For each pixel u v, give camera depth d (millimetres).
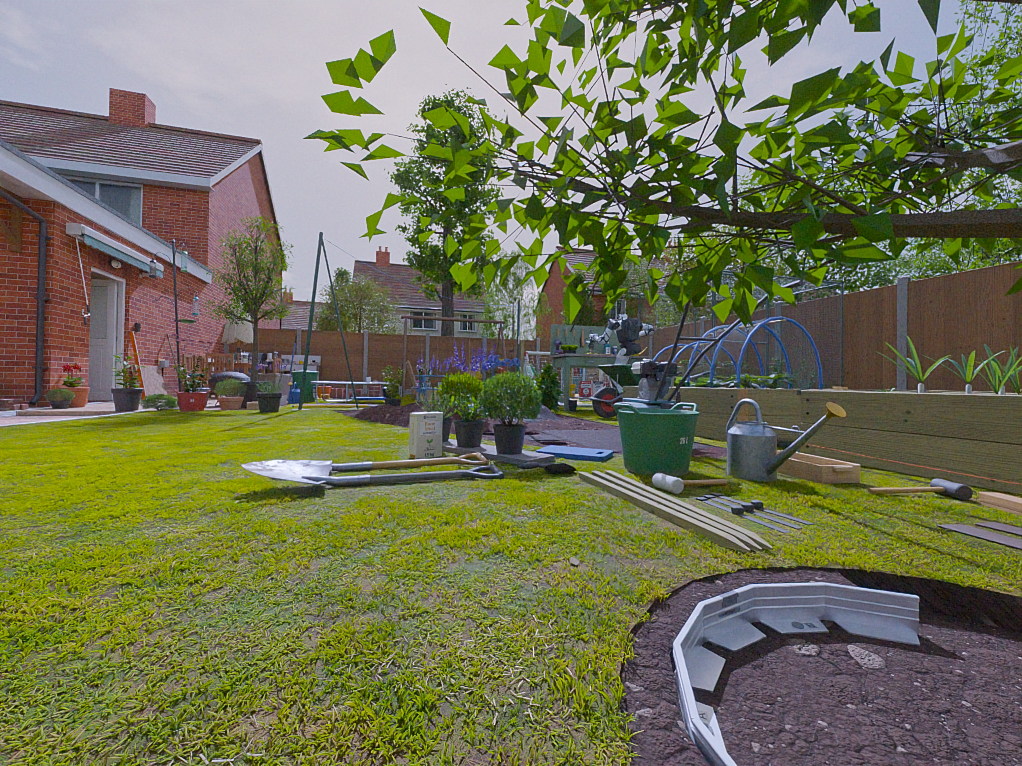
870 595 892
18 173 5045
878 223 521
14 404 5124
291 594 842
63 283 5887
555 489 1696
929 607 956
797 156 701
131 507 1348
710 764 513
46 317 5681
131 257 7065
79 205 6039
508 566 985
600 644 682
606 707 559
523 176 809
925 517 1412
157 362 8316
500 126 704
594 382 6720
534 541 1119
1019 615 882
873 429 2258
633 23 1055
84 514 1285
